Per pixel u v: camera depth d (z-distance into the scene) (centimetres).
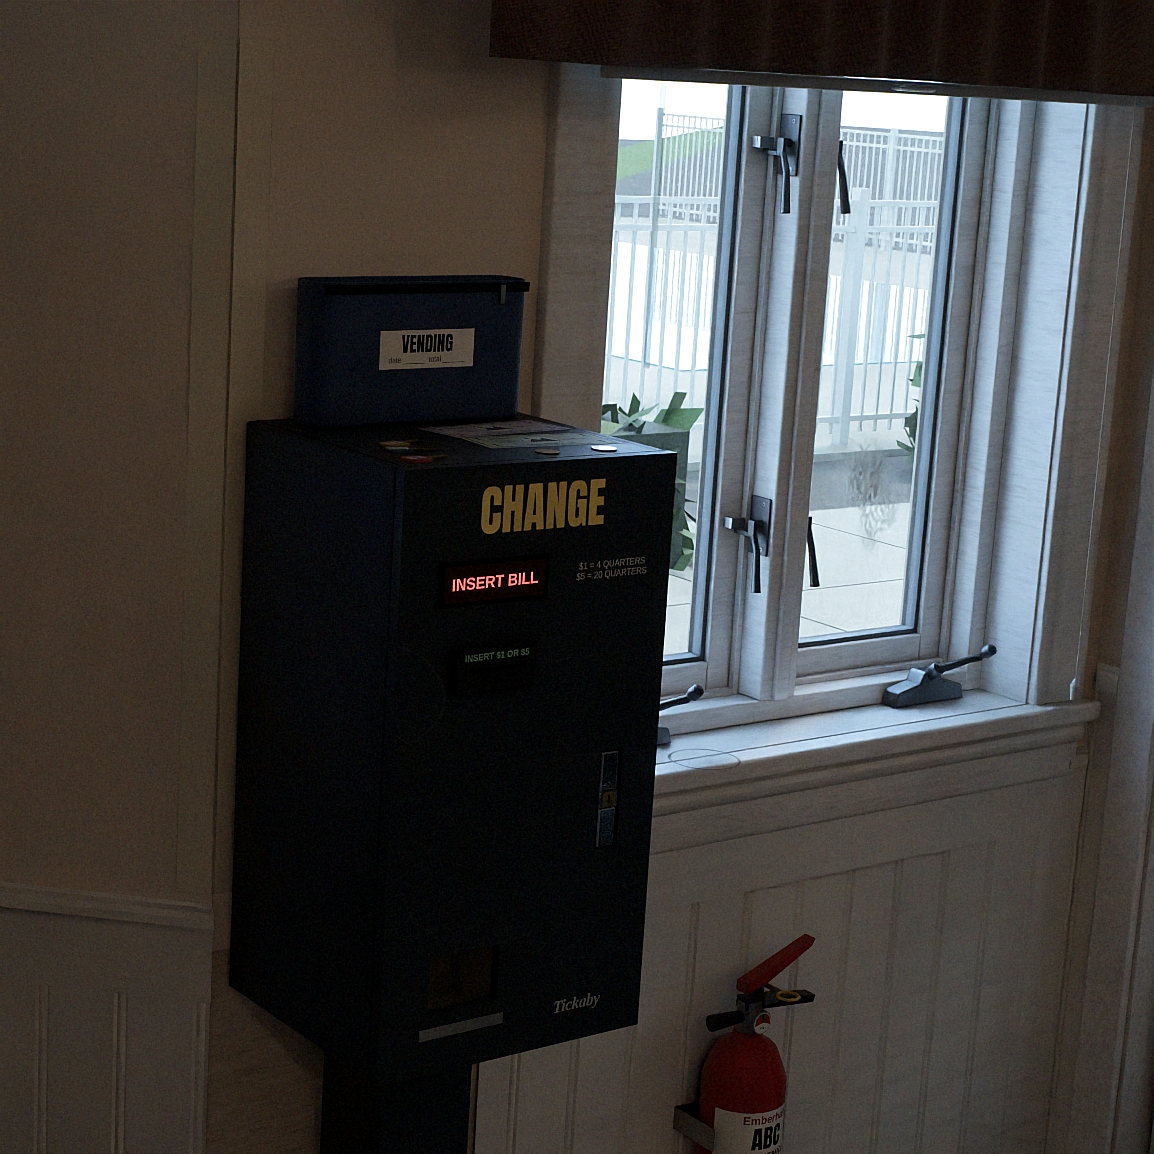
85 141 245.8
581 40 247.6
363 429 249.0
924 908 329.7
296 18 245.0
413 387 252.8
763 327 307.9
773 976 304.4
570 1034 254.0
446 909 240.6
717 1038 310.8
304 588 243.2
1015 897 340.8
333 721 240.8
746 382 309.7
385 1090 259.9
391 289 248.3
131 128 244.9
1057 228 322.8
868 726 317.8
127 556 254.2
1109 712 340.0
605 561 243.7
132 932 261.5
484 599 235.2
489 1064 288.4
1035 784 337.5
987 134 326.5
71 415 251.9
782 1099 304.5
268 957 255.3
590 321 273.9
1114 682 337.6
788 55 264.7
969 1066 342.4
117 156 245.7
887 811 320.4
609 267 273.7
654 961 301.3
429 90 256.2
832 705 323.9
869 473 327.8
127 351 249.7
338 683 239.4
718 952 307.7
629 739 250.5
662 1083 306.5
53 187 247.3
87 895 262.2
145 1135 266.9
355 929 240.6
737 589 315.2
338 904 242.9
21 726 259.7
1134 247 328.6
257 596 251.0
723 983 309.4
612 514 243.0
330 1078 267.9
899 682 330.9
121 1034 264.9
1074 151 319.4
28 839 262.3
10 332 251.0
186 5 241.6
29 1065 267.2
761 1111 302.1
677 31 253.6
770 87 302.0
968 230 328.1
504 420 260.8
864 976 325.2
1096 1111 346.5
